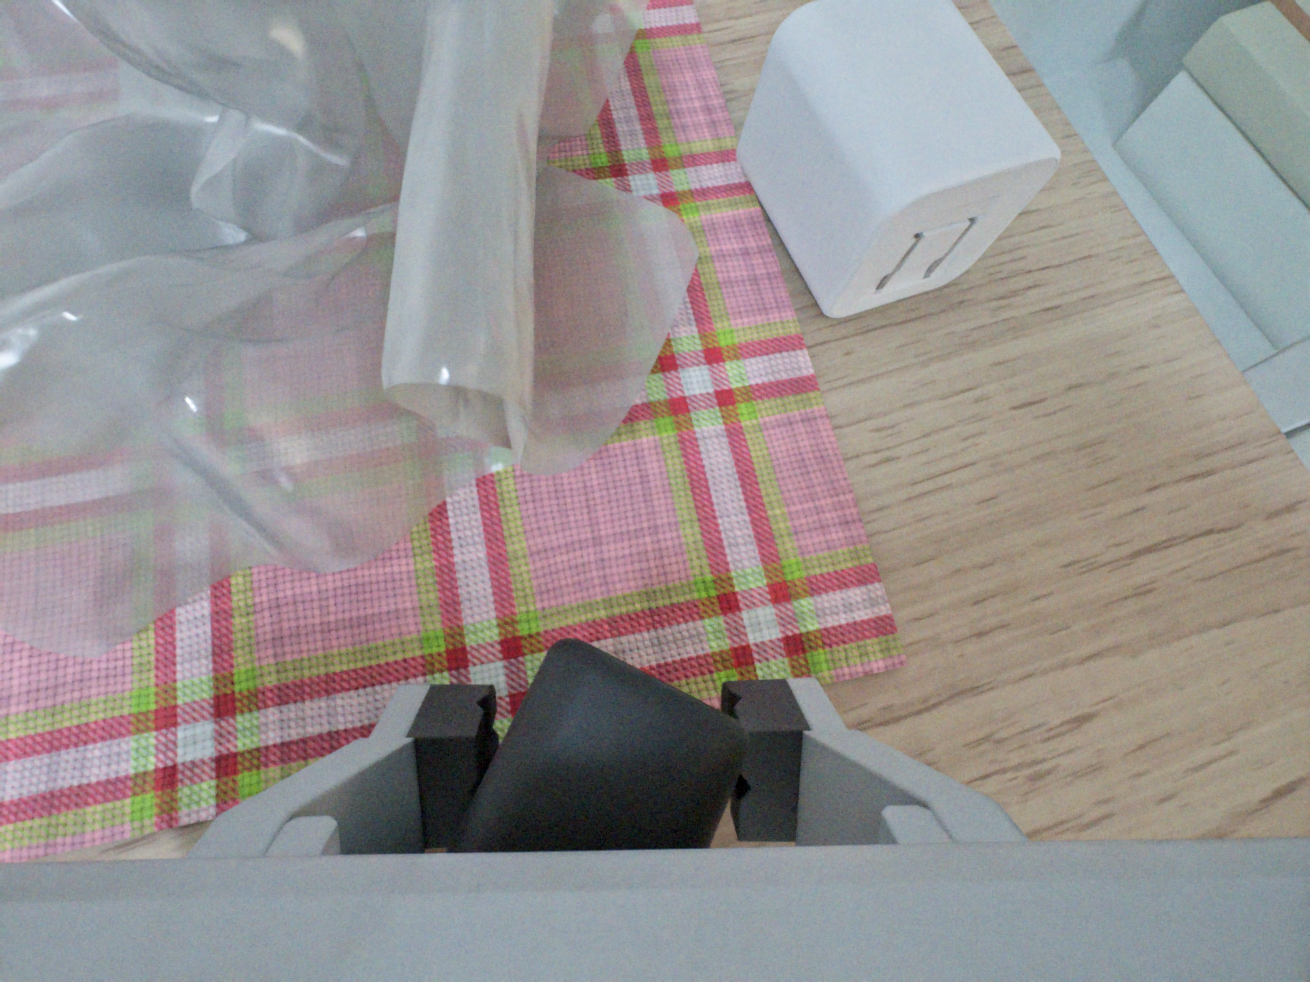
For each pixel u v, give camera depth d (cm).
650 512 14.8
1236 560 15.3
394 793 9.0
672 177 17.6
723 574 14.5
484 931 5.1
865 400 16.1
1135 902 5.4
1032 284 17.4
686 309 16.4
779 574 14.5
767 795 9.6
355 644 13.7
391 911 5.3
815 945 5.0
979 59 13.8
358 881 5.7
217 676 13.4
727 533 14.7
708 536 14.7
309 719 13.2
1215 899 5.4
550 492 14.8
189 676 13.4
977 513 15.4
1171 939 5.1
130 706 13.1
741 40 19.5
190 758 12.9
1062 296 17.3
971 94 13.5
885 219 13.1
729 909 5.3
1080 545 15.2
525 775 7.9
